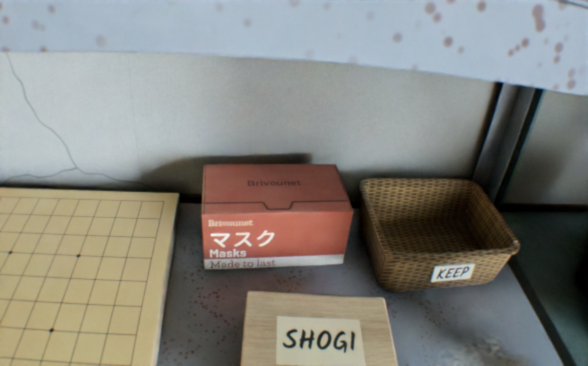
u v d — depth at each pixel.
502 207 0.724
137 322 0.426
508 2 0.123
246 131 0.598
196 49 0.122
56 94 0.534
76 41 0.116
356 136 0.621
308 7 0.119
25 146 0.569
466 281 0.550
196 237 0.580
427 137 0.634
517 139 0.596
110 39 0.117
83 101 0.545
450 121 0.622
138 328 0.421
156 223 0.550
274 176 0.565
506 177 0.647
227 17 0.118
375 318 0.444
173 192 0.641
